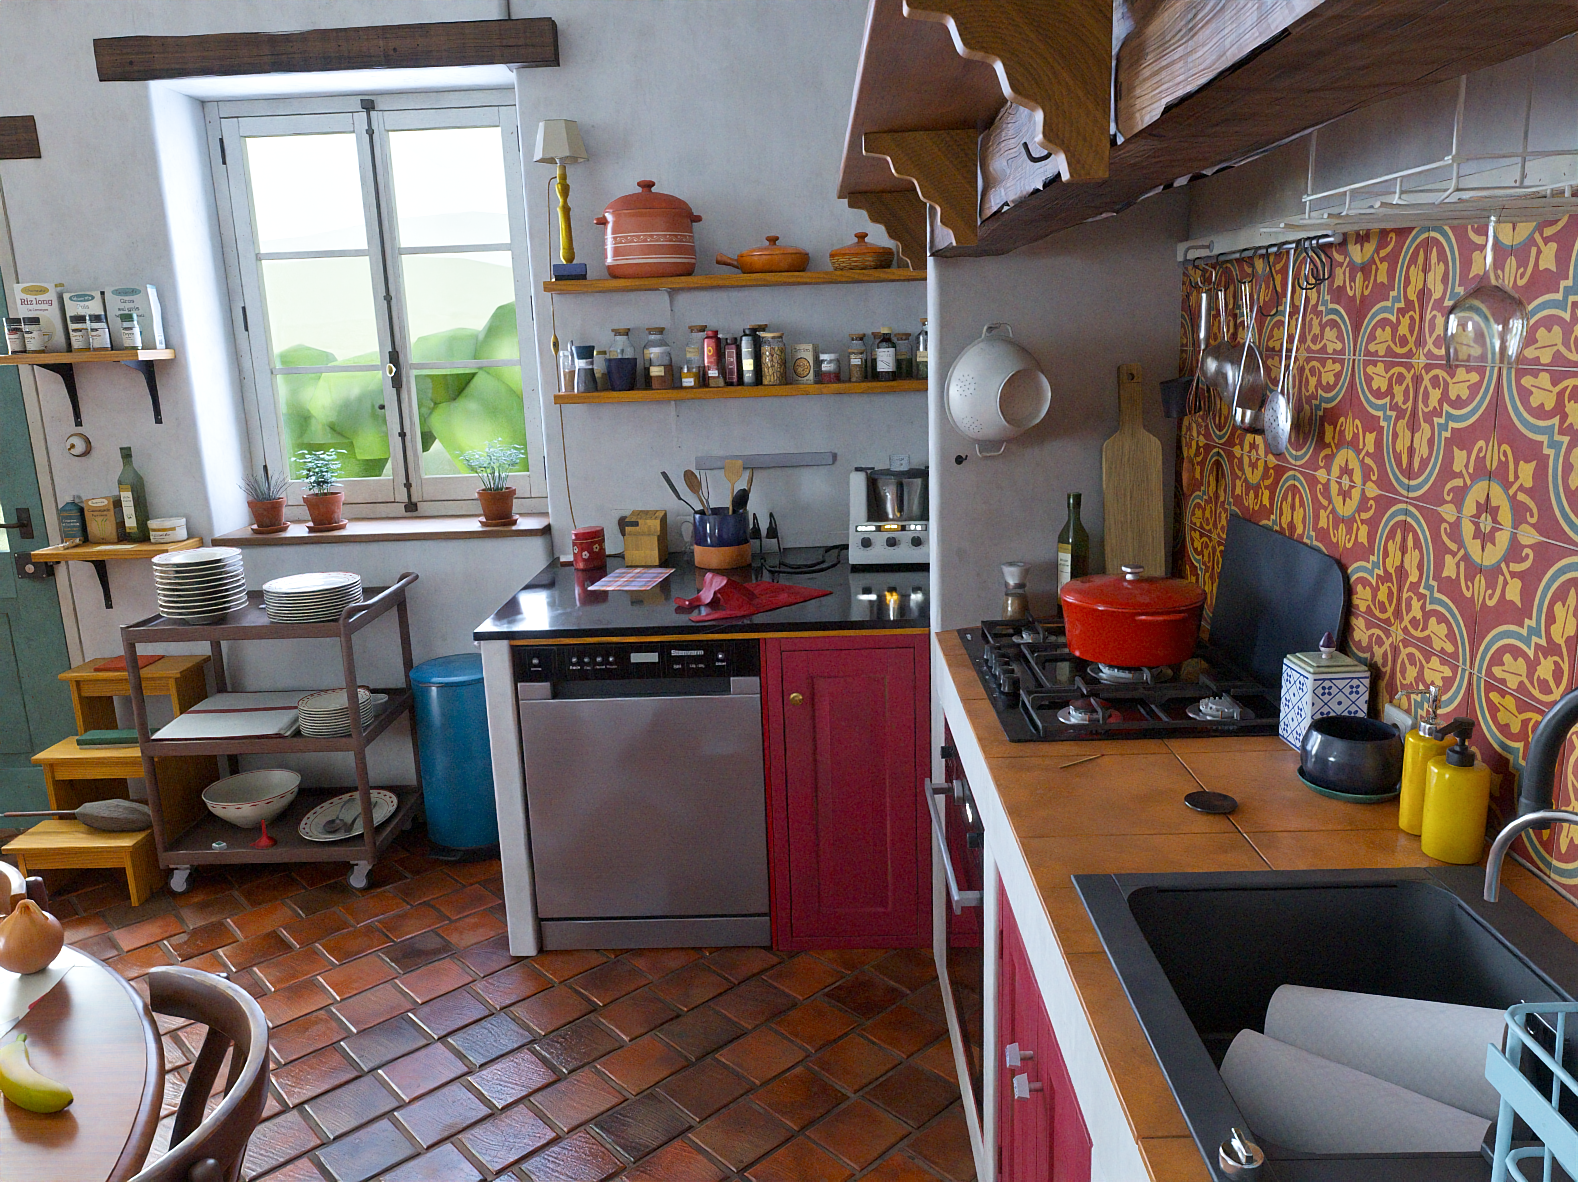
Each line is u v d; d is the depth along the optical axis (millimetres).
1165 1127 988
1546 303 1347
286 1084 2479
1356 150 1826
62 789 3454
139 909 3287
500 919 3163
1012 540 2636
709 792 2849
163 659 3645
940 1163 2177
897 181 2224
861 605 2875
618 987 2803
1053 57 916
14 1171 1145
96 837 3295
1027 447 2603
